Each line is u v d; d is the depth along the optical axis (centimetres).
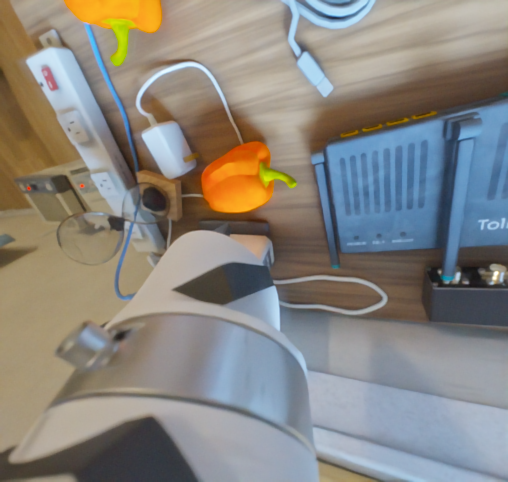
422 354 33.1
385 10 18.7
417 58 19.6
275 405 5.2
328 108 23.5
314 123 24.7
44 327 55.6
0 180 176.9
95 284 67.8
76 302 61.9
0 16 106.1
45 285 73.4
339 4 18.9
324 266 34.7
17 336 54.8
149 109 29.4
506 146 18.4
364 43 20.1
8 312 64.4
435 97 20.6
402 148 20.6
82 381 5.1
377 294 34.5
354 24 19.7
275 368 5.9
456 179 19.3
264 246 31.3
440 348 33.3
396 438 25.0
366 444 23.3
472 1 17.1
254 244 31.3
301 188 29.1
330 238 29.0
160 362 5.0
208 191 25.3
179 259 8.8
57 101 29.6
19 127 140.5
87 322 5.7
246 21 21.7
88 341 5.4
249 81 24.4
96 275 72.3
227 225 13.5
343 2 18.7
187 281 7.1
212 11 22.1
